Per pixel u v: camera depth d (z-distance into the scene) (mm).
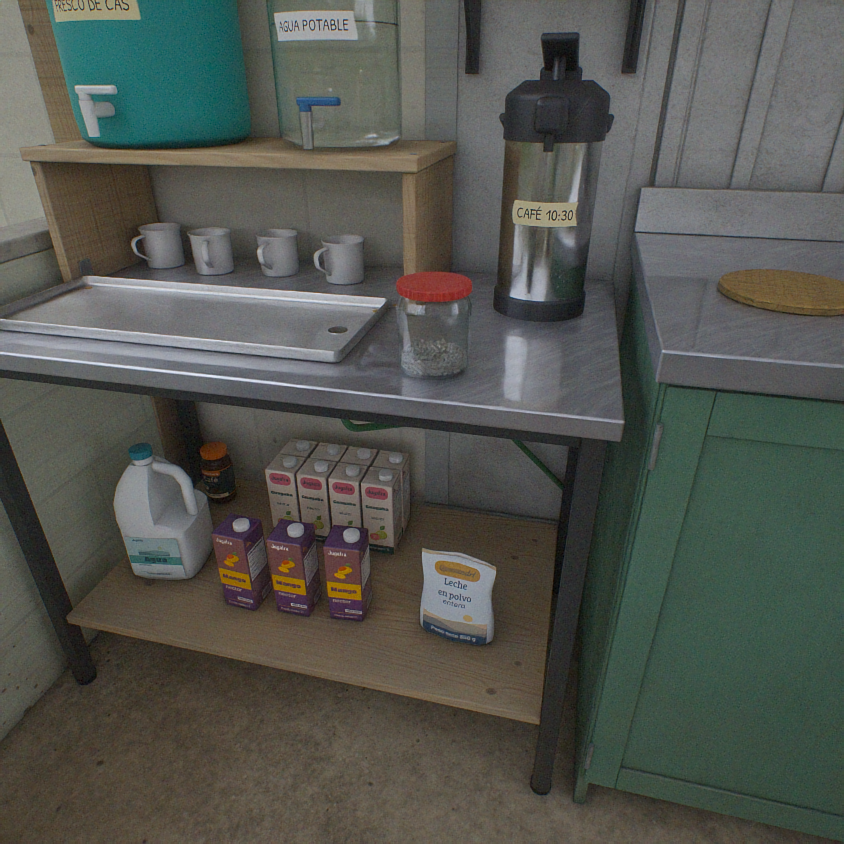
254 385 826
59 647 1350
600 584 1094
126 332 929
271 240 1216
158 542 1283
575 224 954
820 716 862
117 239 1284
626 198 1163
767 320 731
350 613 1228
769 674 848
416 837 1071
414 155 938
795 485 709
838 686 830
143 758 1197
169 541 1280
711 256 997
